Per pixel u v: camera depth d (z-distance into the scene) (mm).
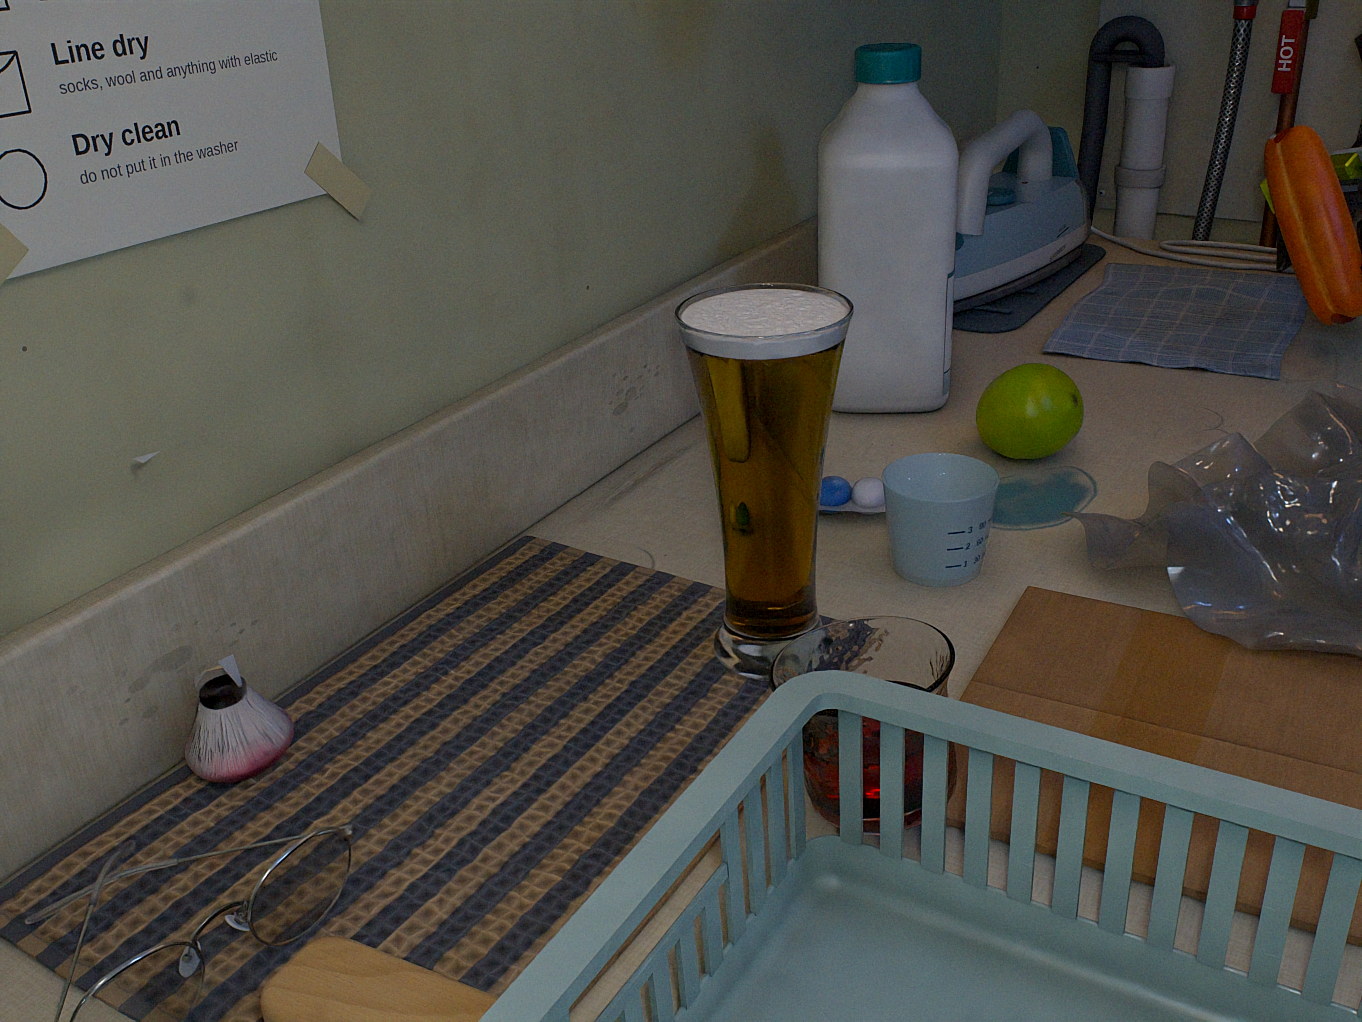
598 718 654
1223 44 1325
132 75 564
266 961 517
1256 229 1392
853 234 928
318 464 705
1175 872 456
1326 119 1303
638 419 934
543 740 640
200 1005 499
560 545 818
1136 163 1370
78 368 572
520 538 829
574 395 861
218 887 557
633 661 699
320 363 692
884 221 922
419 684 689
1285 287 1211
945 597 747
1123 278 1259
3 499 554
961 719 475
